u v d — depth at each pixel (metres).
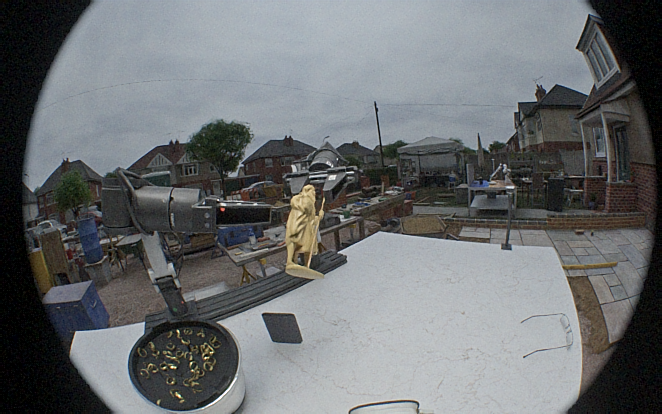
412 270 0.744
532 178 3.759
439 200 6.602
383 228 3.568
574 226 1.724
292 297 0.641
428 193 8.677
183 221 0.179
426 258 0.826
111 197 0.118
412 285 0.636
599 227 1.209
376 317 0.499
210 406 0.105
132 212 0.137
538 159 6.796
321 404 0.221
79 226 1.098
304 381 0.284
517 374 0.149
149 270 0.358
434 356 0.308
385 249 1.008
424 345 0.352
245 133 14.910
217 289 1.297
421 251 0.911
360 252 1.011
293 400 0.228
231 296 0.572
